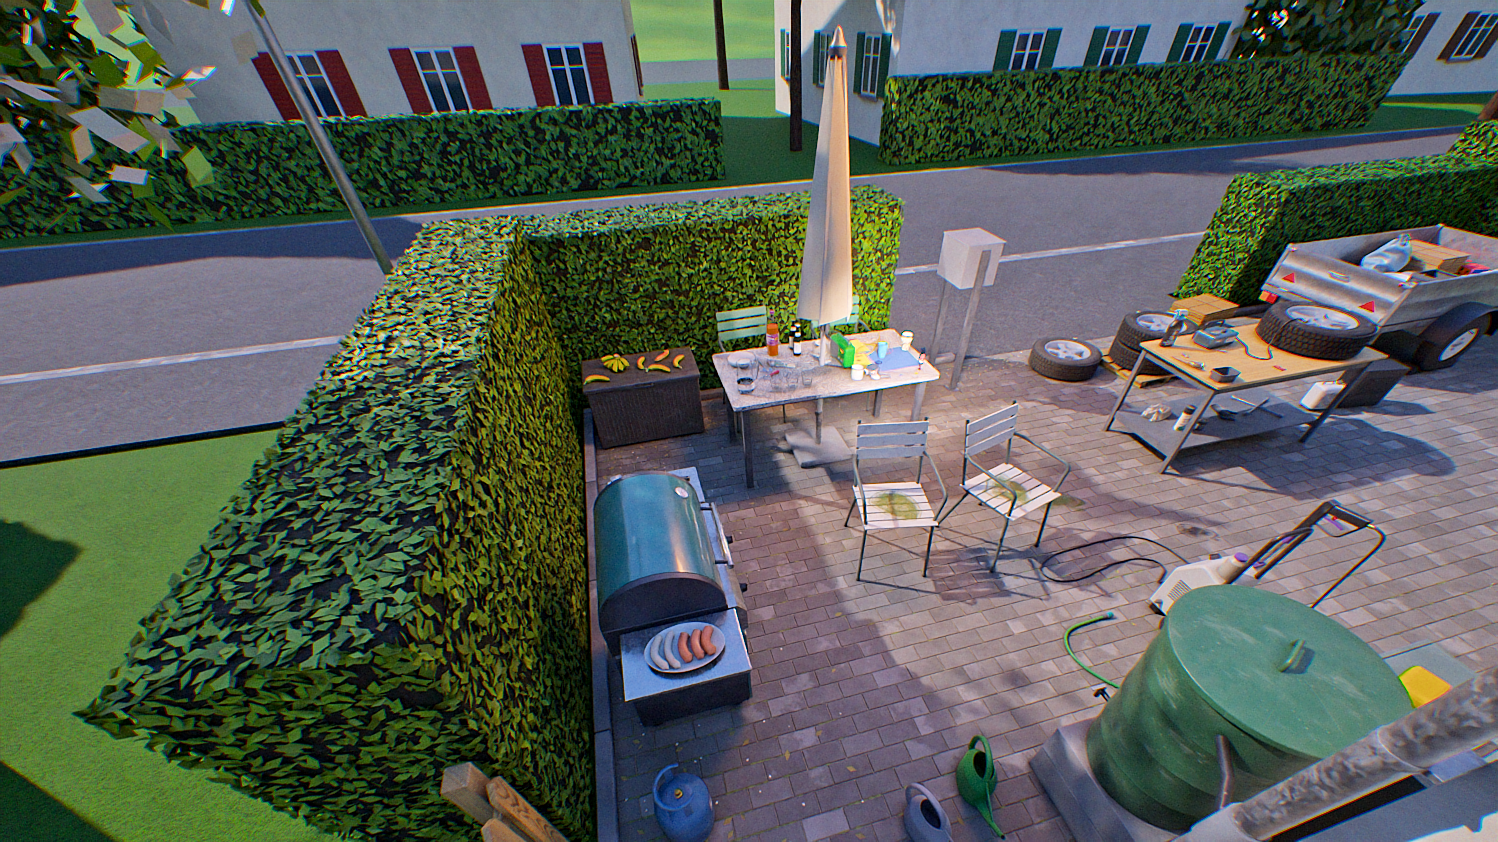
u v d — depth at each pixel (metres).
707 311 4.466
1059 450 4.259
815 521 3.717
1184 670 1.525
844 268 3.224
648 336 4.476
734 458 4.259
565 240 3.836
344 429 1.757
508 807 1.503
